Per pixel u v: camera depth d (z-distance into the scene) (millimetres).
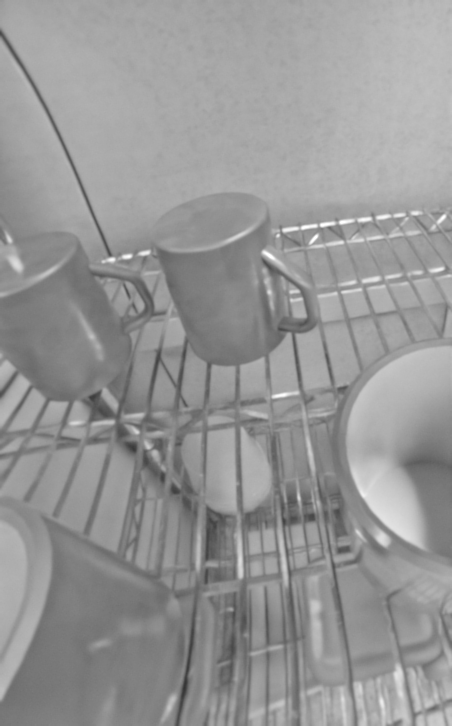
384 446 162
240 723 114
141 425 226
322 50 317
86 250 383
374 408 135
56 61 271
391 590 116
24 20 253
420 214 431
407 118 377
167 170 354
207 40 289
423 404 154
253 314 233
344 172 402
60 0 250
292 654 125
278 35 300
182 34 281
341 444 102
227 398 593
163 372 527
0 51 261
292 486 849
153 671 104
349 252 359
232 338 235
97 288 225
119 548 154
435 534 157
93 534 446
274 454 198
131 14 263
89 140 314
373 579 125
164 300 451
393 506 170
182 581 670
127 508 170
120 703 90
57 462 408
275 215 416
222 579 836
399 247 480
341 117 363
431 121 384
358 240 436
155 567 149
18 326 180
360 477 151
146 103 309
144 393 547
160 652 108
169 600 128
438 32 324
